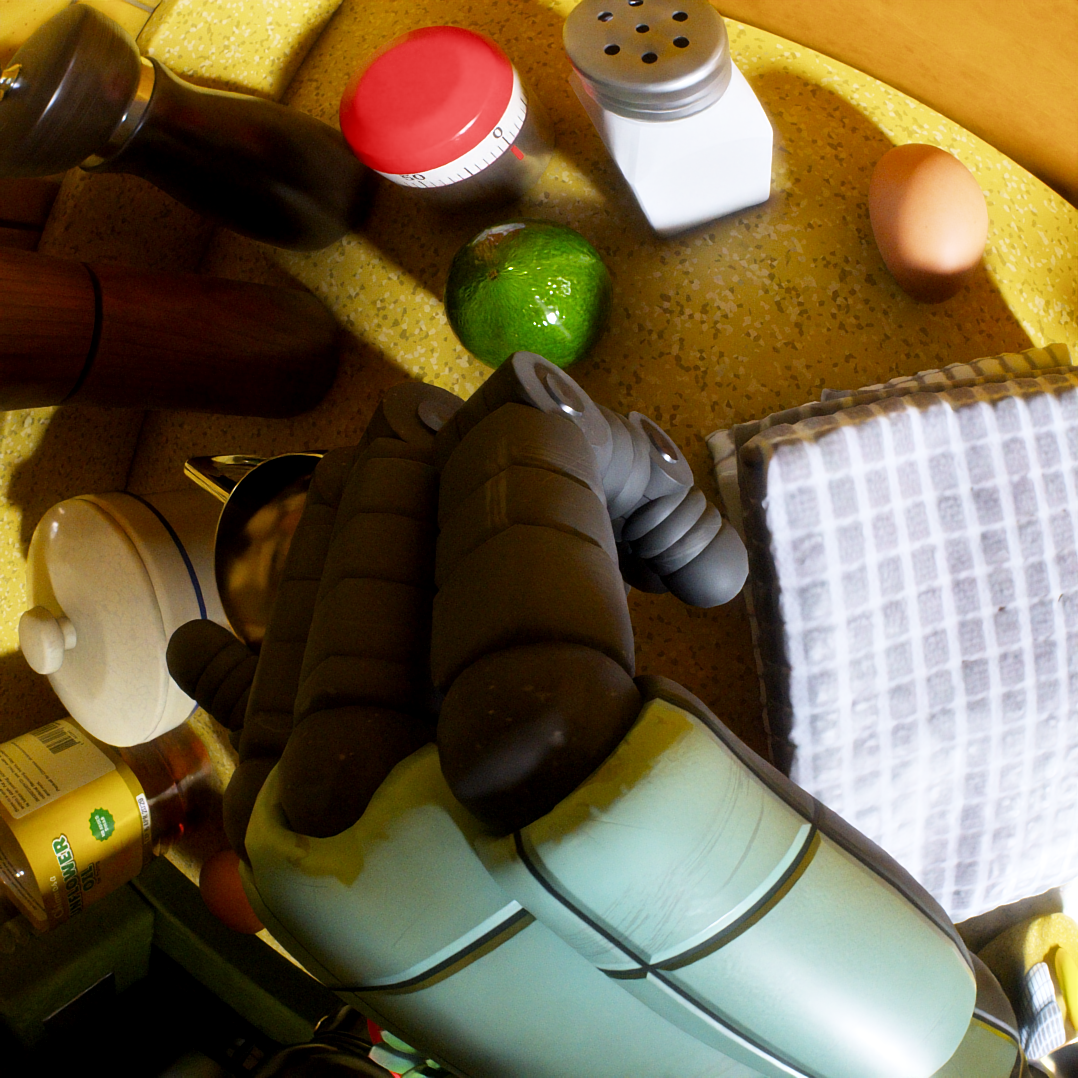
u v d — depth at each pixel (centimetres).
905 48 15.3
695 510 8.3
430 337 24.4
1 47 11.8
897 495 14.4
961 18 11.2
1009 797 13.6
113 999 41.5
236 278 27.1
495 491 5.6
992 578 13.8
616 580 5.3
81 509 20.3
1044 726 13.0
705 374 21.4
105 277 15.0
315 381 24.8
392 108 17.0
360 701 5.6
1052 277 16.0
